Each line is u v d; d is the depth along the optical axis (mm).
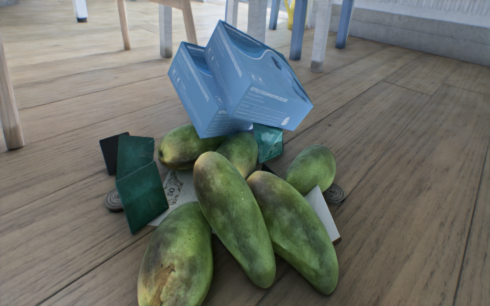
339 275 324
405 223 400
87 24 1363
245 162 403
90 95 686
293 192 314
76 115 597
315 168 339
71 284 293
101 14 1617
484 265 349
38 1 1863
